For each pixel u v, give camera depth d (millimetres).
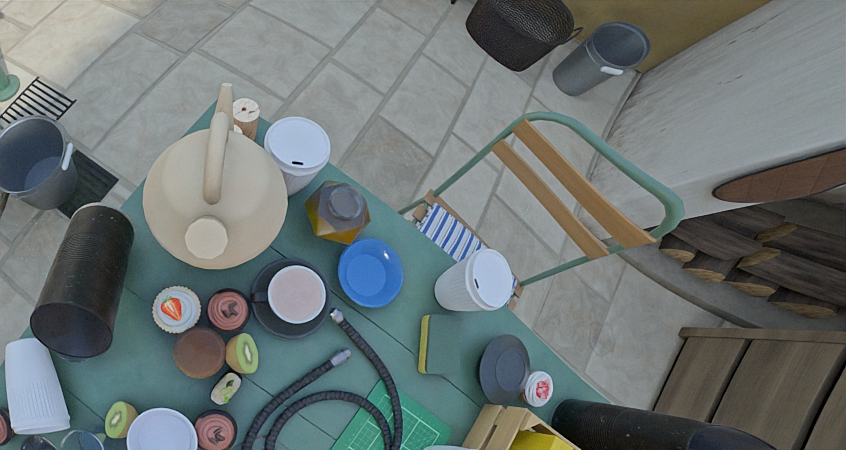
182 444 595
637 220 1292
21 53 1579
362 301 624
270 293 594
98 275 492
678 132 1260
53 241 1425
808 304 1369
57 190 1321
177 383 623
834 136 932
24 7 1638
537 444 489
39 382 546
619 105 1648
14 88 1514
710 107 1236
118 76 1554
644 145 1350
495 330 649
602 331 1418
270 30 1617
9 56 1579
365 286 651
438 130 1554
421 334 640
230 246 495
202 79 1557
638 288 1459
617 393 1368
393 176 1503
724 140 1109
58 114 1518
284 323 635
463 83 1616
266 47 1597
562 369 637
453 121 1570
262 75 1568
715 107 1221
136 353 630
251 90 1553
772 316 1405
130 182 1473
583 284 1452
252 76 1566
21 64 1572
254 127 645
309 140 562
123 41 1591
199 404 618
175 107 1530
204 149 452
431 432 613
